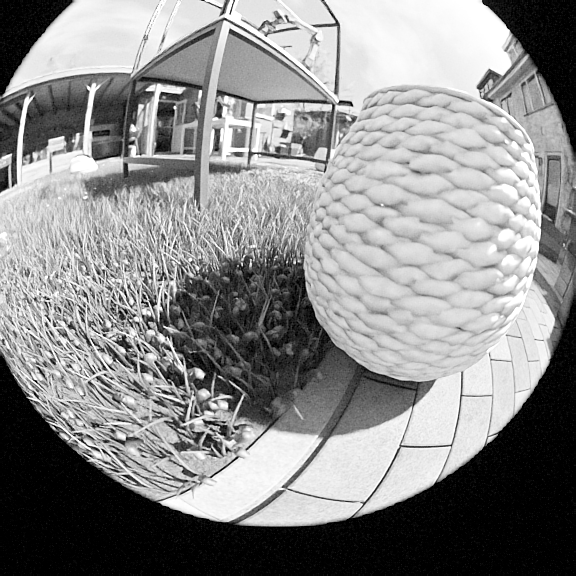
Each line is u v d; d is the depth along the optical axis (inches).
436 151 4.60
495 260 3.23
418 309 4.67
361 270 6.29
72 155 104.60
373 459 3.25
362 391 7.70
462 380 6.04
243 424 5.22
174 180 43.57
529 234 2.53
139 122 204.64
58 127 136.81
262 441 4.99
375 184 6.26
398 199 5.44
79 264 13.37
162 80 39.60
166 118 314.73
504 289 2.99
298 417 6.43
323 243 8.33
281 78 45.30
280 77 44.54
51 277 7.93
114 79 122.45
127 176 42.48
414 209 5.02
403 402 6.31
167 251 17.28
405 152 5.44
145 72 29.57
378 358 5.89
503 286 3.02
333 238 7.76
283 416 6.47
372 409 6.42
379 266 5.75
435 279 4.41
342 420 6.08
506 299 2.92
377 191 6.05
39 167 73.36
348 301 6.64
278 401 6.14
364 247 6.30
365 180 6.60
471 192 3.78
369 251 6.11
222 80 47.77
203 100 21.96
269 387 6.95
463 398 4.53
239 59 33.03
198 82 47.81
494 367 5.18
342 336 7.34
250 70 40.11
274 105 218.06
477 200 3.66
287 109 242.24
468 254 3.77
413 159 5.20
